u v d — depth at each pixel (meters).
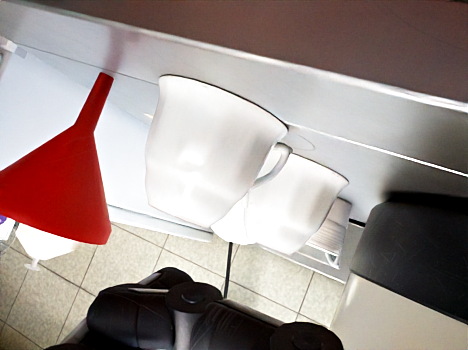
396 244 0.321
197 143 0.270
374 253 0.343
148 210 0.672
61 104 0.476
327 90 0.198
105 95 0.366
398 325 0.293
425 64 0.171
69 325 1.001
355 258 0.384
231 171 0.276
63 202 0.324
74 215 0.326
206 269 0.916
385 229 0.342
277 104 0.251
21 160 0.342
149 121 0.550
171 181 0.277
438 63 0.169
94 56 0.318
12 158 0.446
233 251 0.904
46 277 1.053
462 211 0.287
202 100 0.270
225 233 0.686
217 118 0.270
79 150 0.348
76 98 0.491
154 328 0.126
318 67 0.186
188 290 0.133
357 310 0.338
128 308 0.128
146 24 0.223
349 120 0.228
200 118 0.271
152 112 0.468
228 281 0.819
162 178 0.280
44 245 0.773
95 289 0.998
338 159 0.329
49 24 0.280
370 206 0.506
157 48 0.238
